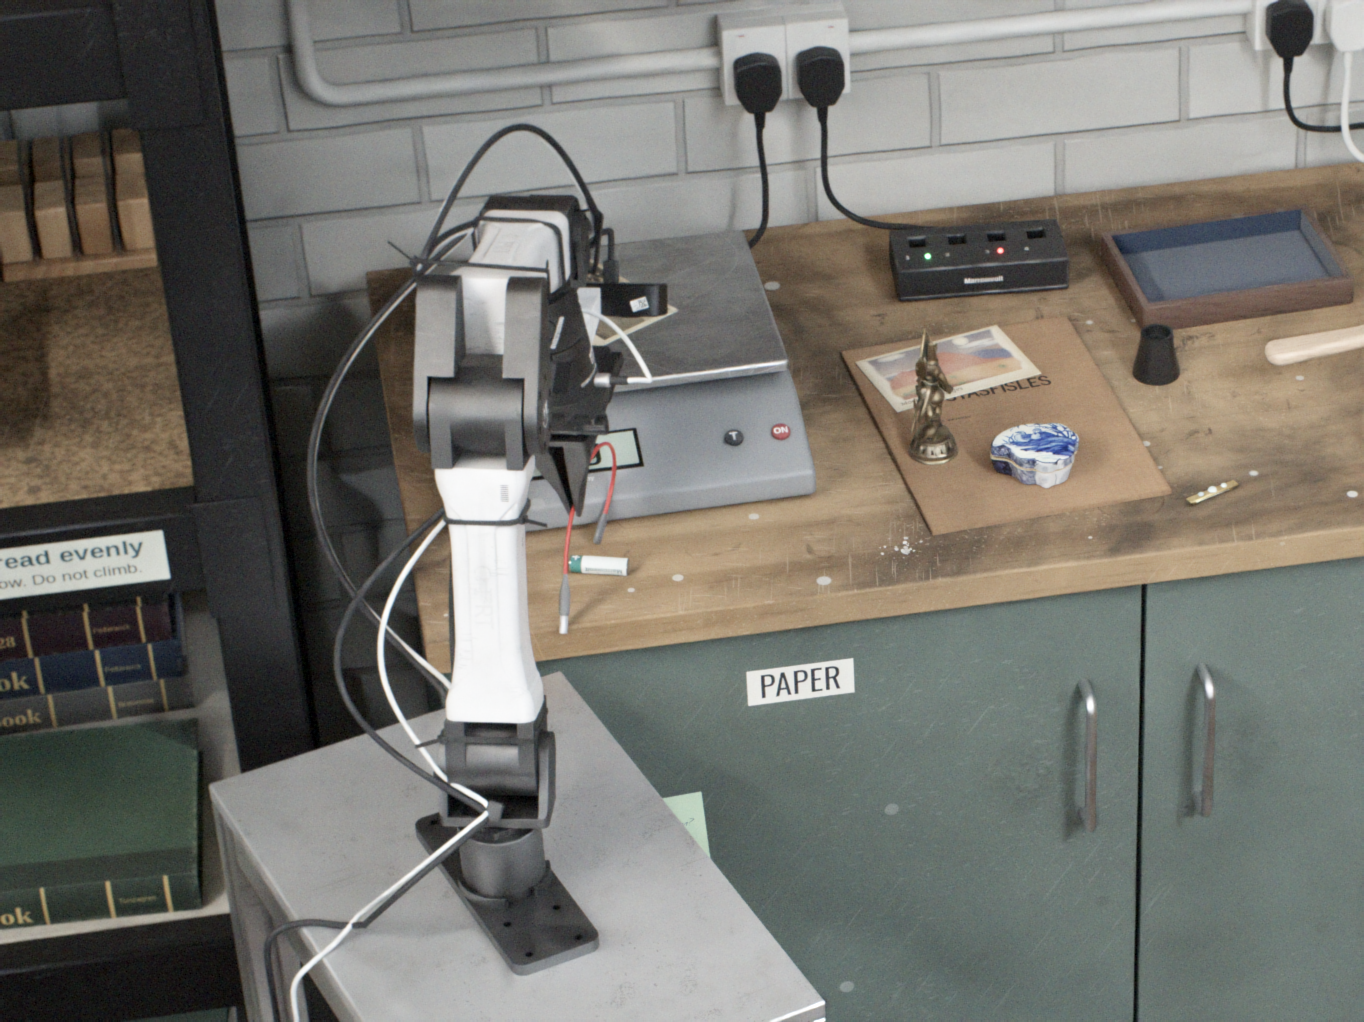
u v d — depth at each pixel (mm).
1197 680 3351
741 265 3430
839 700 3283
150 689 3511
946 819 3386
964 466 3328
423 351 2772
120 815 3350
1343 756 3438
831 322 3523
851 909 3425
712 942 2902
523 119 3573
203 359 2936
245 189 3556
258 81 3494
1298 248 3611
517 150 3590
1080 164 3726
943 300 3552
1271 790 3444
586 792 3045
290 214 3581
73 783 3385
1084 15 3610
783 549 3240
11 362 3192
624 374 3290
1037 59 3647
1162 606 3295
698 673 3235
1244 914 3526
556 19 3519
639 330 3345
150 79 2788
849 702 3286
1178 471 3330
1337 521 3269
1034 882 3450
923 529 3262
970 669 3292
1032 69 3653
